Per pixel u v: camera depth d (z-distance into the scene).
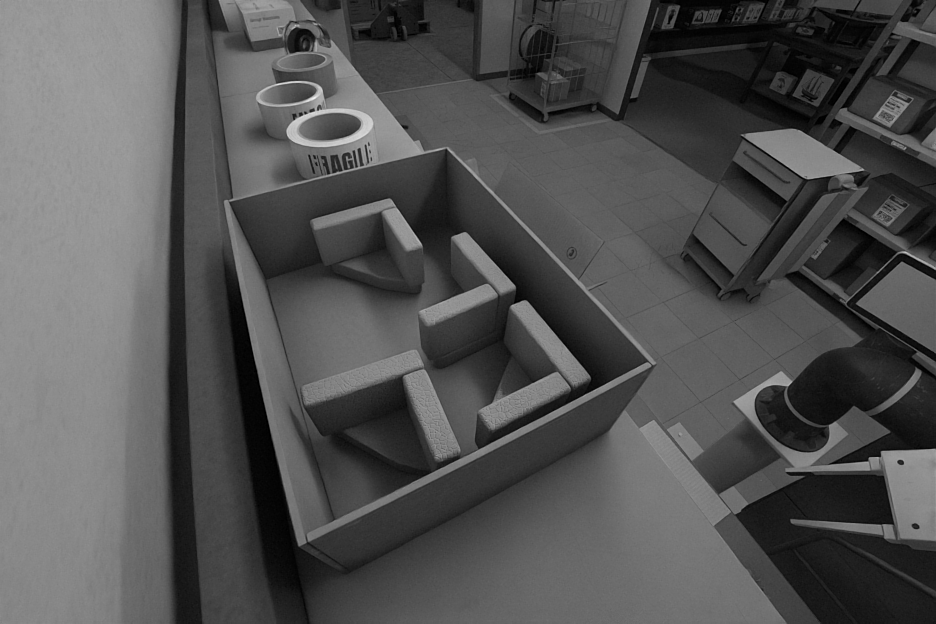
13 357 0.159
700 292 2.496
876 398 0.776
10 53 0.219
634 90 4.307
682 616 0.216
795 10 5.661
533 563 0.233
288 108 0.522
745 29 5.835
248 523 0.197
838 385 0.850
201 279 0.307
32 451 0.152
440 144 3.613
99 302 0.237
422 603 0.219
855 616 1.173
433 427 0.220
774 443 1.055
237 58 0.777
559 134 3.821
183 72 0.755
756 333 2.291
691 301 2.443
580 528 0.246
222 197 0.402
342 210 0.362
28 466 0.148
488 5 4.111
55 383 0.178
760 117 4.336
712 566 0.233
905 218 1.978
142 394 0.251
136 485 0.212
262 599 0.177
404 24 5.609
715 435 1.874
